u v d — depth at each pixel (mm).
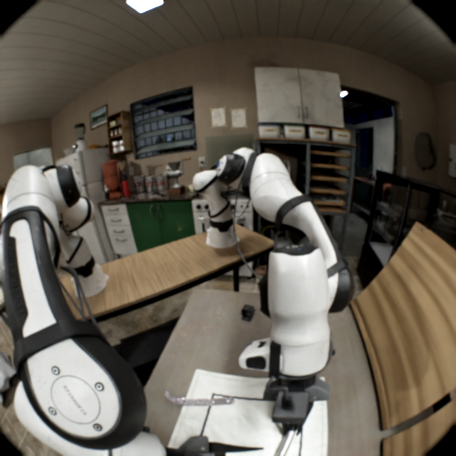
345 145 1203
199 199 1576
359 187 3999
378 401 181
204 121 1798
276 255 234
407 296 284
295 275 207
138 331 1295
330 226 2004
